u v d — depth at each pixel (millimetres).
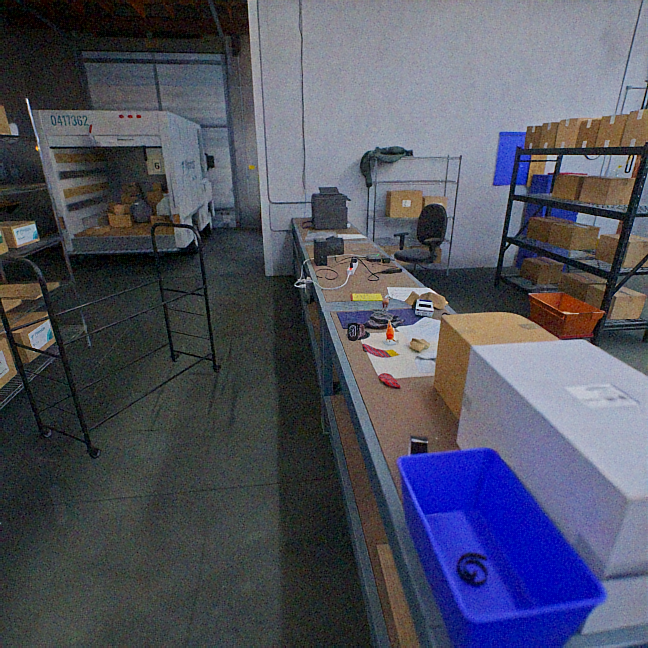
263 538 2014
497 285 5828
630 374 1031
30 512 2169
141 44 8884
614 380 1004
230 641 1589
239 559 1910
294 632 1617
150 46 8916
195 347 4014
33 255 7765
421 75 5552
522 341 1309
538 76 5737
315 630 1624
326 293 2737
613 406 900
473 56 5540
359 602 1724
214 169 9973
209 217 9613
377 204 6149
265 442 2685
